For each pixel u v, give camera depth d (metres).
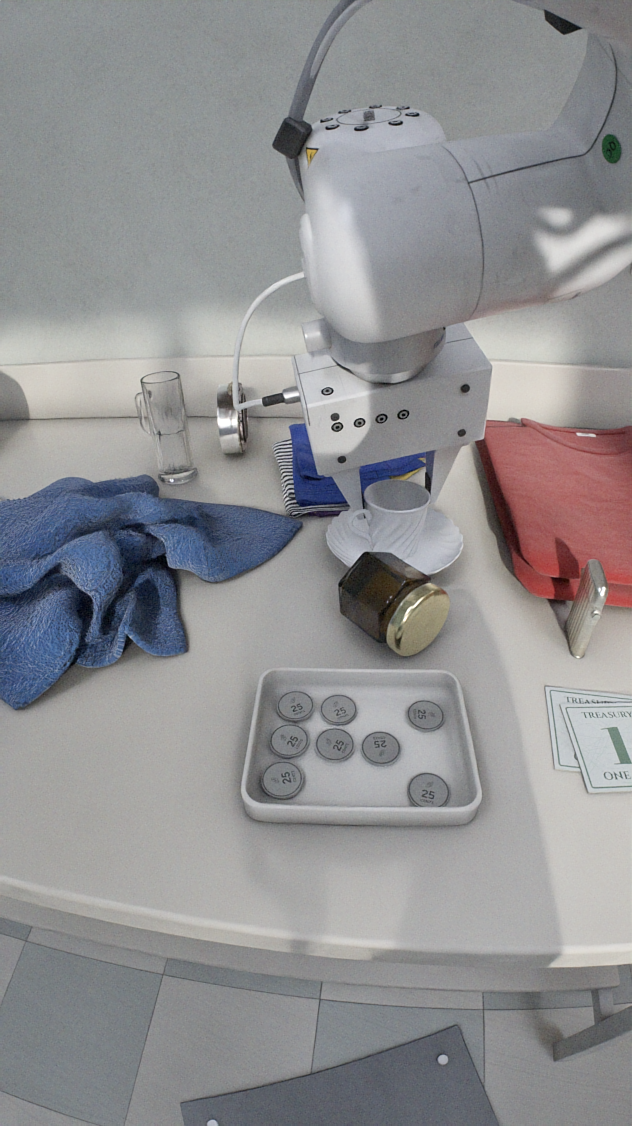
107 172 0.616
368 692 0.352
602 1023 0.618
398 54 0.504
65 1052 0.774
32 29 0.498
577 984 0.673
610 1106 0.648
